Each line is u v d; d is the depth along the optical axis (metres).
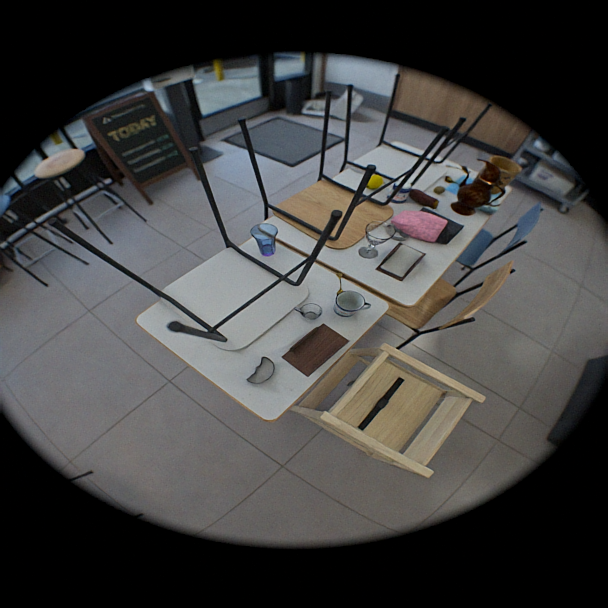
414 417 0.956
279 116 2.881
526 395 1.451
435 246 1.051
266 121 2.807
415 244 1.054
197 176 2.251
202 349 0.845
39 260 1.886
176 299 0.915
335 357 0.837
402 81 2.407
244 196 2.193
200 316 0.886
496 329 1.654
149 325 0.881
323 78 2.863
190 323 0.874
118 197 1.758
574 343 1.603
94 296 1.739
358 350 1.241
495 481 1.217
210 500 1.195
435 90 2.315
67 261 1.877
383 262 0.989
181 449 1.316
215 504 1.186
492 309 1.722
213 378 0.802
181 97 1.855
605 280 1.858
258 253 1.024
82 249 1.930
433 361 1.556
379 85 2.598
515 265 1.898
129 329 1.631
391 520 1.144
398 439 0.919
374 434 0.928
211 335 0.614
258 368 0.819
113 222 2.059
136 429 1.356
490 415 1.402
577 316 1.700
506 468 1.251
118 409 1.403
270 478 1.258
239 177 2.313
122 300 1.727
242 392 0.784
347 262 1.008
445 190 1.218
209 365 0.821
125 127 1.630
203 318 0.882
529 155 2.331
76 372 1.493
